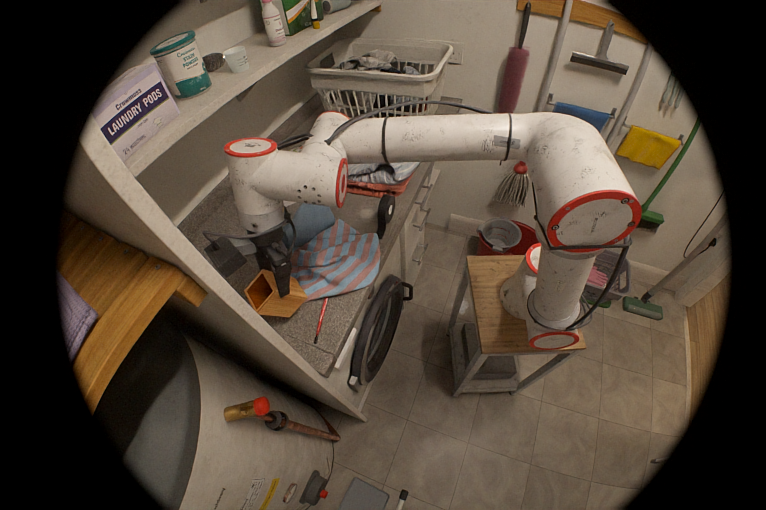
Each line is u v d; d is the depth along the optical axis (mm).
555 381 1427
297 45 760
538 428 1309
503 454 1257
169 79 563
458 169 1643
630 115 1077
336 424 1371
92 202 237
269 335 424
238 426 568
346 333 700
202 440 446
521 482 1184
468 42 1117
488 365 1258
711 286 1393
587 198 321
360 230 878
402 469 1249
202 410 467
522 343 835
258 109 1019
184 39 514
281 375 937
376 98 1131
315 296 734
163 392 422
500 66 1146
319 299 749
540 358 1501
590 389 1388
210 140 875
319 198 446
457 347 1412
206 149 872
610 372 1427
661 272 1605
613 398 1351
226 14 758
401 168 893
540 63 1076
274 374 1052
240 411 532
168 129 531
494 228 1731
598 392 1376
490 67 1164
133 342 243
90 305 250
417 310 1698
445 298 1733
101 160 166
